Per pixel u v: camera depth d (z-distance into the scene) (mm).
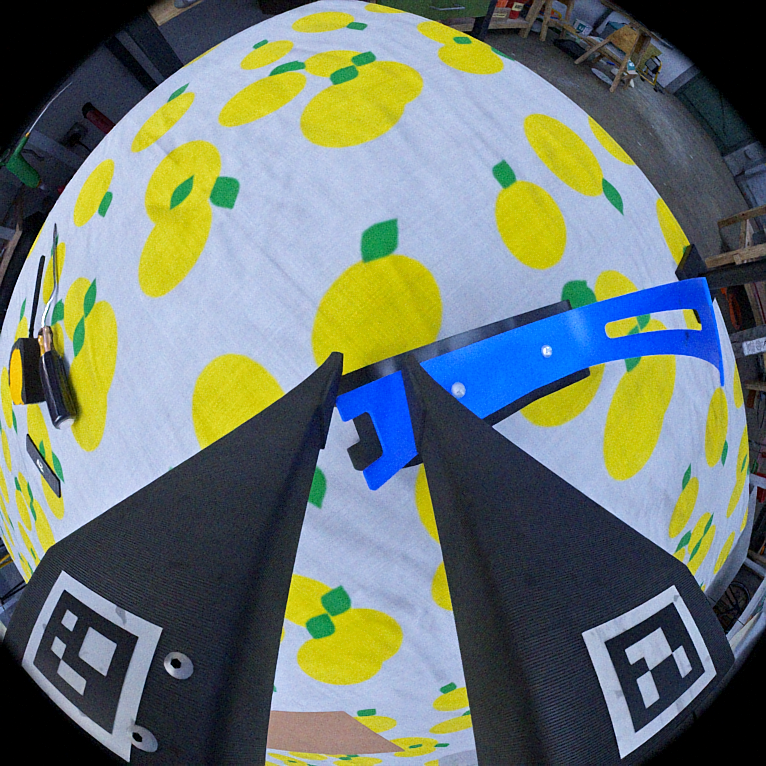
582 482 184
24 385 135
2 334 162
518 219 167
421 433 77
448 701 209
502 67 148
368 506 183
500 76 150
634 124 750
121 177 155
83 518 186
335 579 188
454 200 166
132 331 170
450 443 58
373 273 170
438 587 190
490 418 148
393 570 188
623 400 179
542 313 156
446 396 81
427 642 196
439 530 53
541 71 732
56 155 280
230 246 167
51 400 144
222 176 161
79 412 175
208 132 155
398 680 202
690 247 157
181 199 161
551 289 171
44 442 178
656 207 163
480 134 159
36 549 195
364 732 218
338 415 178
